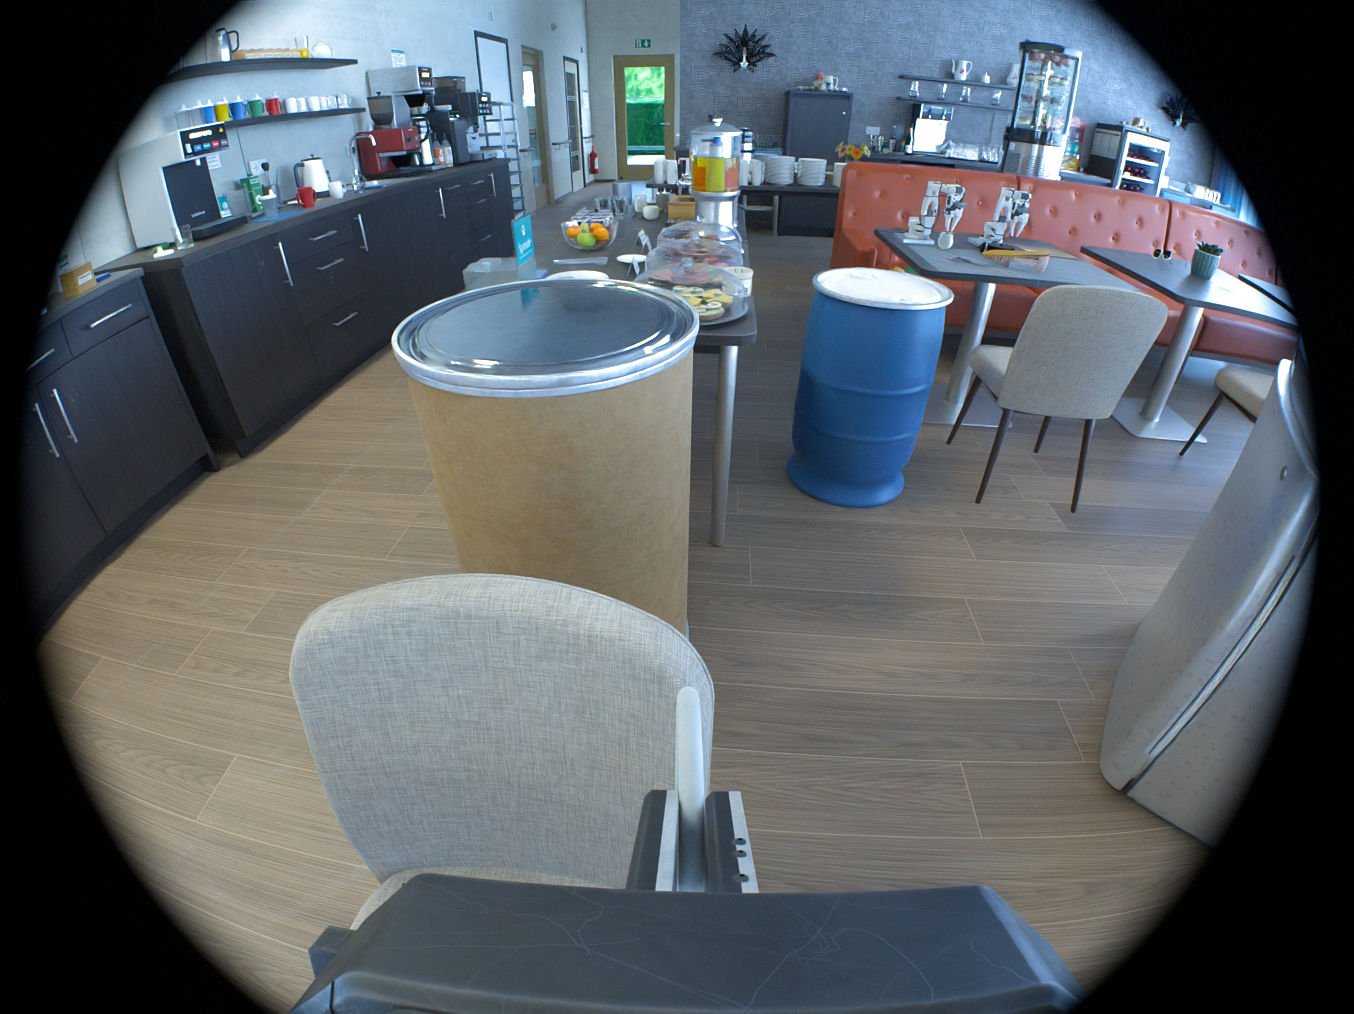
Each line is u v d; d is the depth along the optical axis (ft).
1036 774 4.024
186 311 6.592
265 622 5.304
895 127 19.654
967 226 10.691
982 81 18.030
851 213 10.884
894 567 5.972
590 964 0.220
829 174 14.107
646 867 0.346
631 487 3.366
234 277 7.162
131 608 5.373
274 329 8.054
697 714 0.508
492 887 0.267
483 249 15.444
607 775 1.903
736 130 7.250
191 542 6.296
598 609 1.767
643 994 0.205
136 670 4.723
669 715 1.742
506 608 1.753
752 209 21.265
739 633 5.248
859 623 5.338
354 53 11.533
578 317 3.516
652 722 1.779
